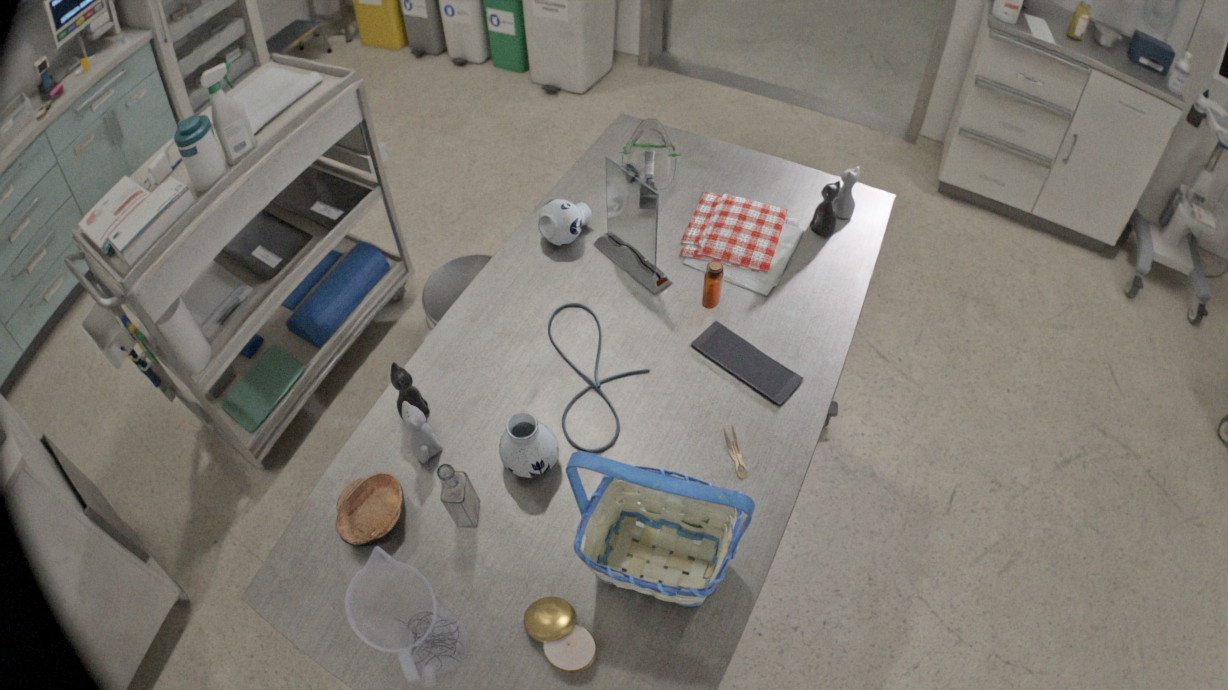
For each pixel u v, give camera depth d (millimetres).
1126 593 1606
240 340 1477
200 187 1276
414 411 858
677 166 1428
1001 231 2758
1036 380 2204
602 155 1440
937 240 2681
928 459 1974
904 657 1526
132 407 1775
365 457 906
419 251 2446
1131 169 2335
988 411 2107
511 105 3159
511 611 775
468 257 1961
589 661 719
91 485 1184
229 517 1594
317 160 1978
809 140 3096
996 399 2142
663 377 1059
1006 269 2594
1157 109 2114
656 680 727
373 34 3522
